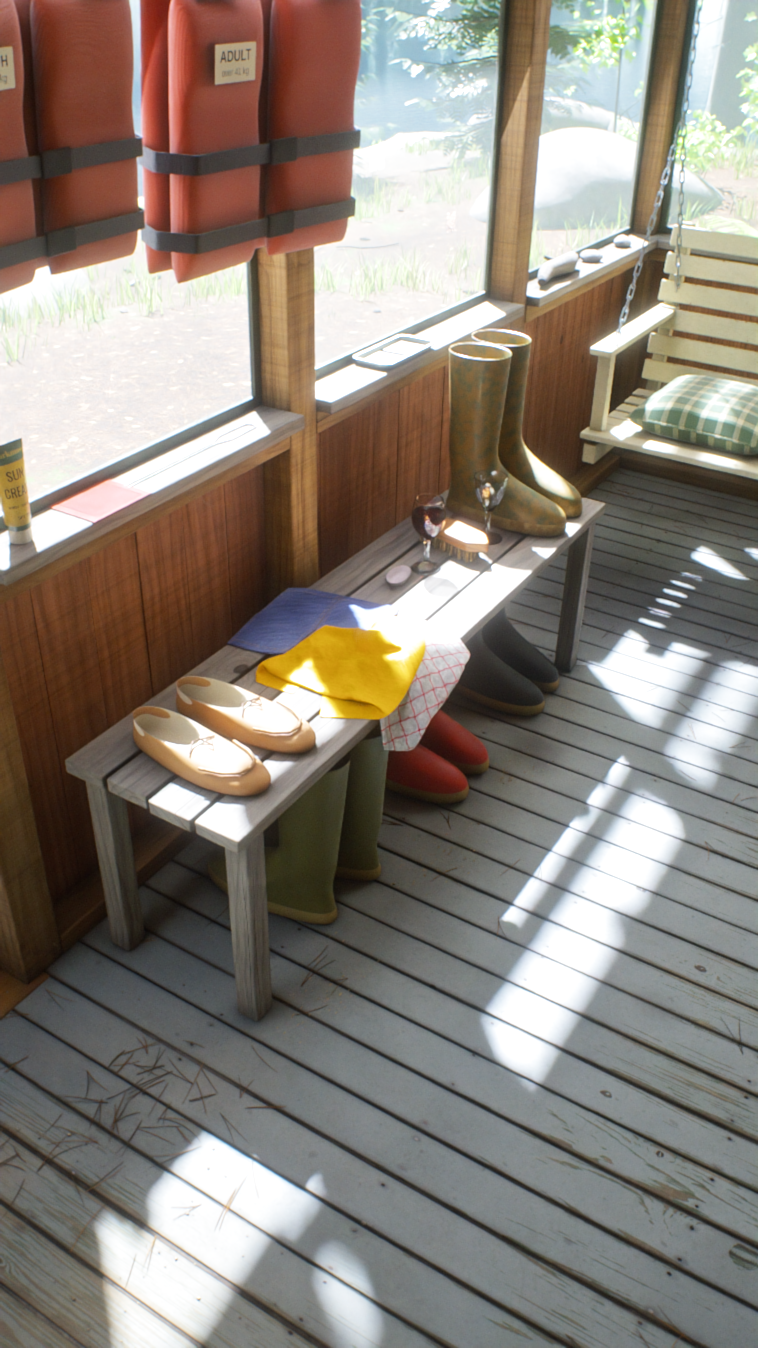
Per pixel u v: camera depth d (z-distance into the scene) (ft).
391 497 8.804
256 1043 6.051
